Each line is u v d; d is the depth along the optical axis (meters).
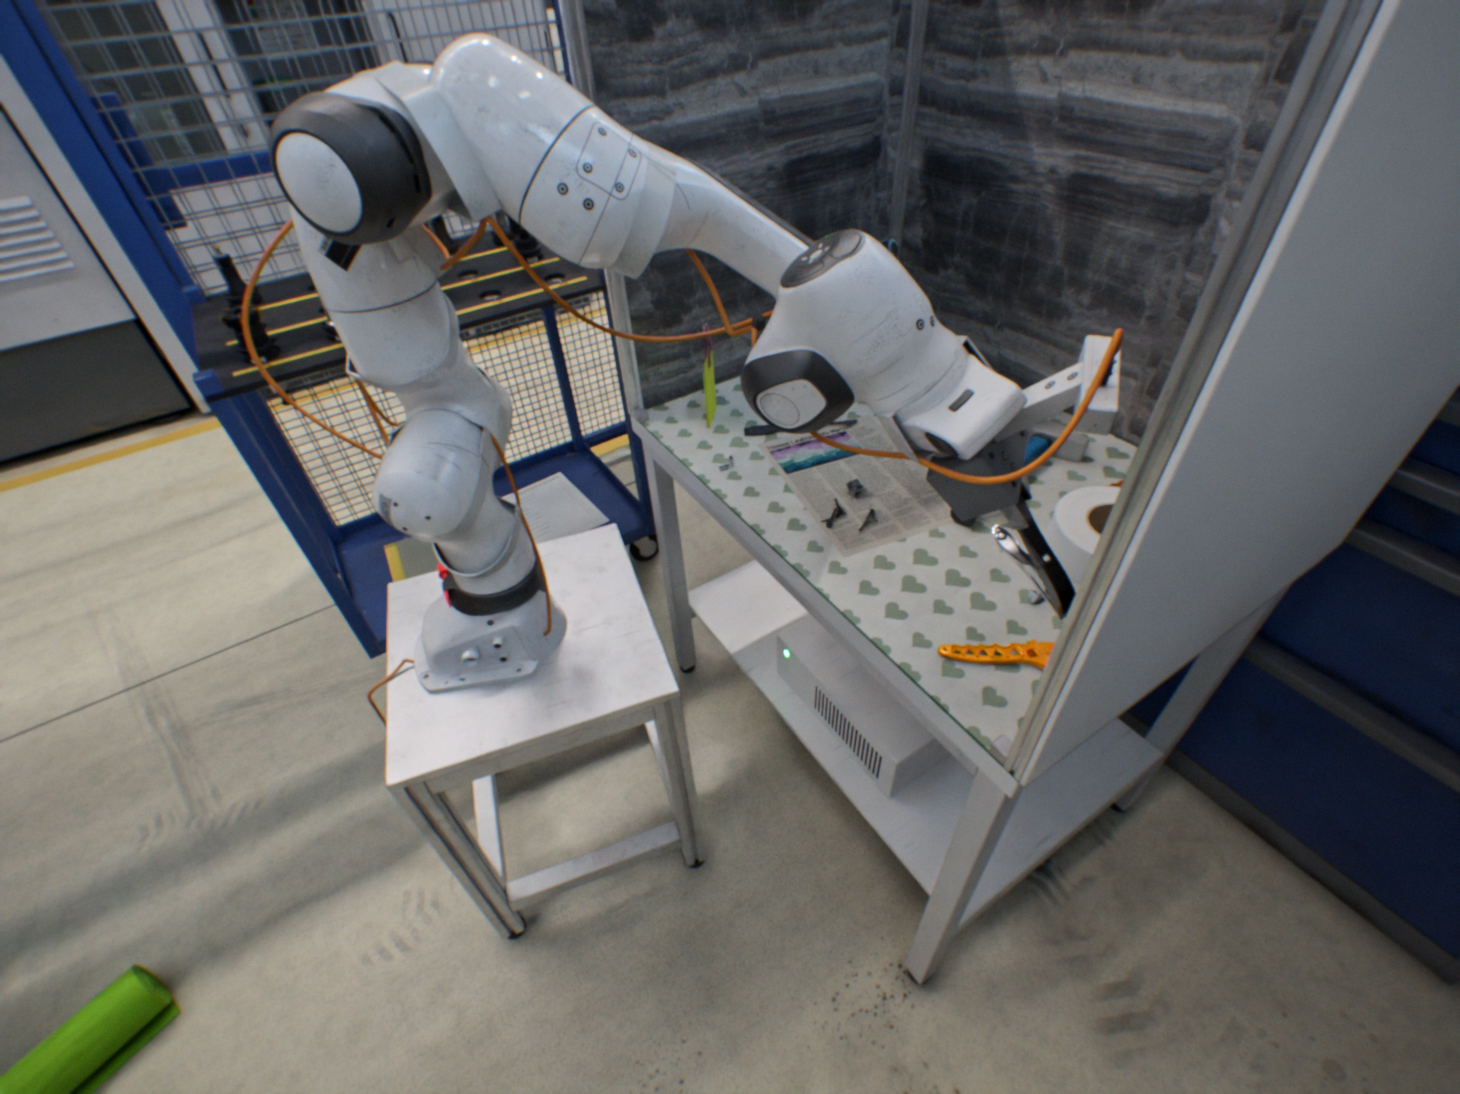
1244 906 1.223
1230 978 1.143
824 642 1.276
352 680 1.705
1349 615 1.025
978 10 1.006
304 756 1.550
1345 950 1.164
